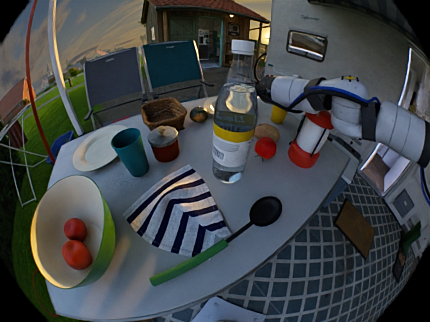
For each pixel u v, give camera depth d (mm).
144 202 293
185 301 151
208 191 324
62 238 166
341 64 1035
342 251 629
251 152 426
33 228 100
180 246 229
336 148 453
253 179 352
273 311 434
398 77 391
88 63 746
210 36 6204
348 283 396
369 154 1053
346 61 955
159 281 164
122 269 177
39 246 90
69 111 444
